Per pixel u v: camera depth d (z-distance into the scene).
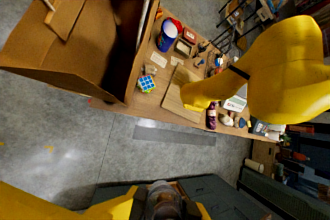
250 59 0.209
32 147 0.837
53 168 0.897
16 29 0.070
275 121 0.173
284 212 1.523
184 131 1.594
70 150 0.956
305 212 1.370
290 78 0.149
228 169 2.146
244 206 1.151
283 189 1.641
